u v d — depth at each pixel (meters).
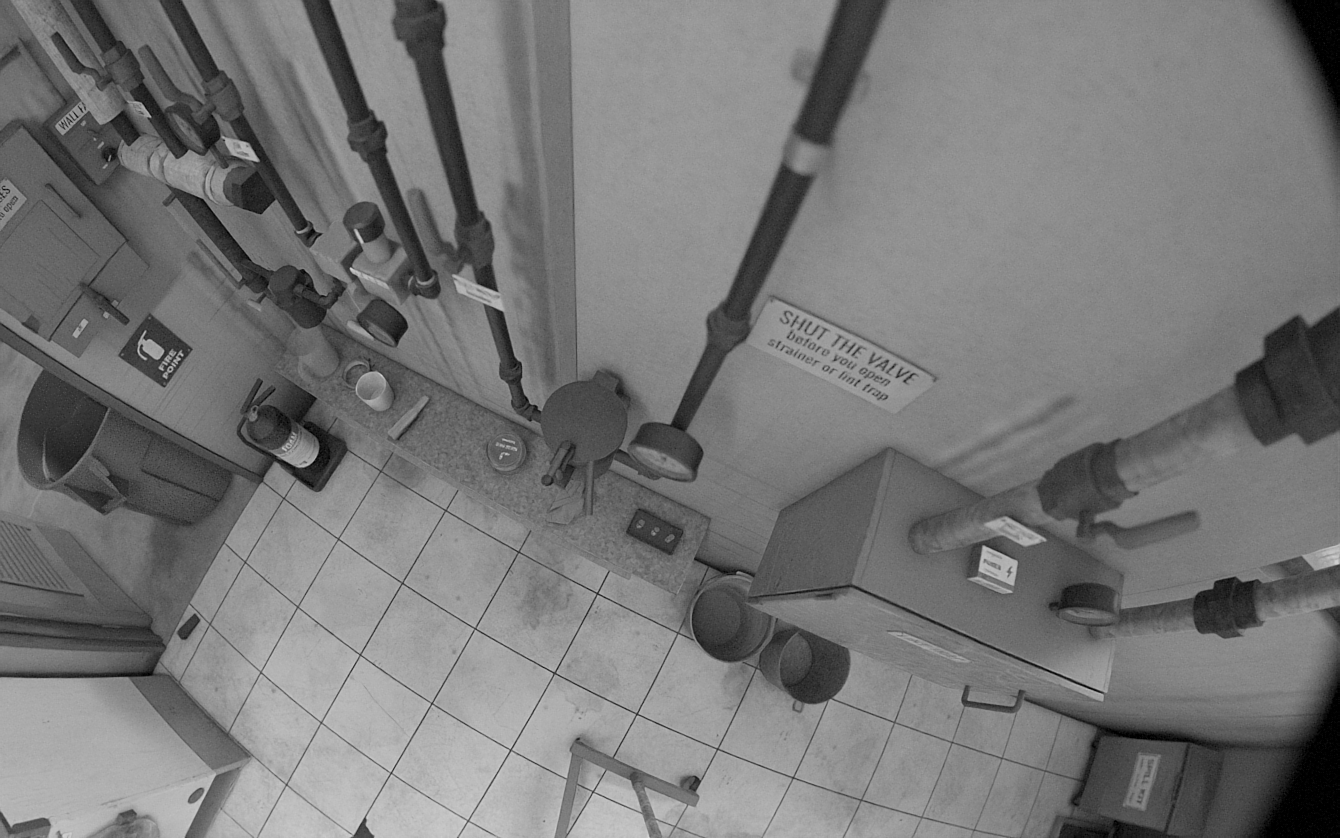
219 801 1.290
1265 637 0.278
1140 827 0.819
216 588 1.709
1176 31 0.095
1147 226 0.182
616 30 0.303
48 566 1.335
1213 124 0.109
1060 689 0.417
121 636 1.383
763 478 0.841
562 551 1.771
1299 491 0.162
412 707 1.536
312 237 0.640
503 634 1.649
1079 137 0.181
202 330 1.356
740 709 1.499
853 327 0.436
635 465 0.782
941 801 1.242
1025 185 0.229
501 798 1.394
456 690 1.564
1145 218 0.180
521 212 0.549
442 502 1.860
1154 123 0.139
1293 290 0.111
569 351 0.794
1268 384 0.109
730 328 0.364
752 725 1.470
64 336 0.817
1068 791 1.124
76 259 0.780
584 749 1.355
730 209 0.401
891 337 0.417
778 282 0.444
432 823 1.349
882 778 1.325
